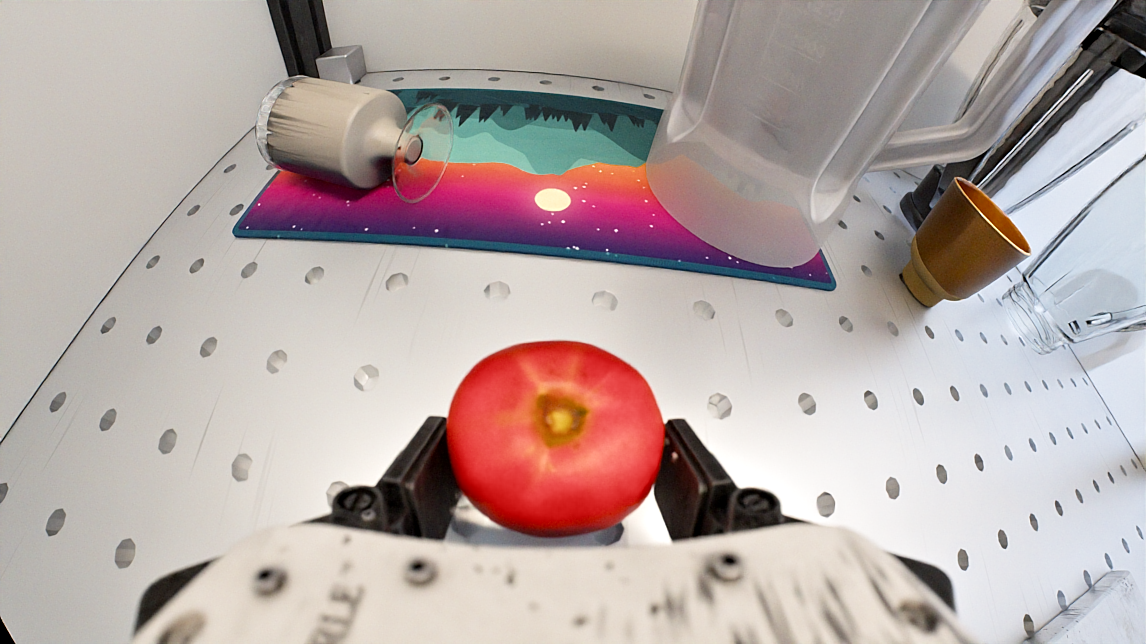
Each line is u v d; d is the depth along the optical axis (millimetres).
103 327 119
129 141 129
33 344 87
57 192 93
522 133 258
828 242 244
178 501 89
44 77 75
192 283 148
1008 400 184
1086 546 114
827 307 204
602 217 214
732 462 143
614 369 102
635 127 286
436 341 157
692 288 195
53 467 75
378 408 135
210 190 192
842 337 192
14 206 75
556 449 87
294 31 240
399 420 134
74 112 93
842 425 158
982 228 156
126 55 111
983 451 155
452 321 164
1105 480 146
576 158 246
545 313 174
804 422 157
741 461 144
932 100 301
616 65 333
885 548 121
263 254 168
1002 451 156
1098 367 215
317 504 108
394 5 263
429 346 155
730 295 197
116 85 111
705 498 77
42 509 65
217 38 172
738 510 68
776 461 145
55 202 93
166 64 139
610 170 243
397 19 275
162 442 101
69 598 55
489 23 292
